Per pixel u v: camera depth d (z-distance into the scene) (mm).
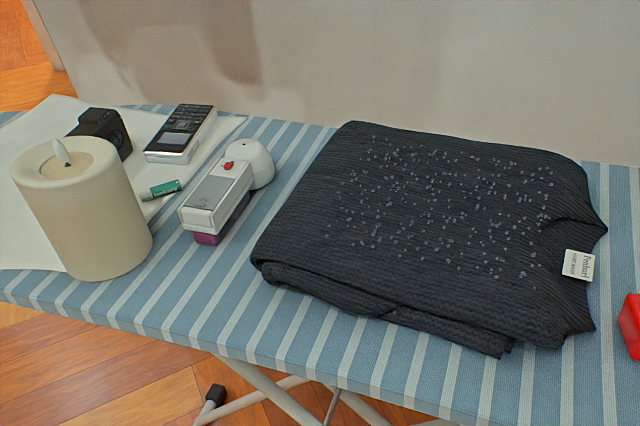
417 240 539
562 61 805
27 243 643
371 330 525
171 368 1556
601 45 776
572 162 634
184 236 638
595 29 766
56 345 1643
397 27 848
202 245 625
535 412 460
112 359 1593
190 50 1005
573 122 858
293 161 738
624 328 501
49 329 1688
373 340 517
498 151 649
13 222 672
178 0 947
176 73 1050
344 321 535
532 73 829
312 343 518
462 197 593
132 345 1623
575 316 505
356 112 972
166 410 1465
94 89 1148
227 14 932
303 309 548
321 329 529
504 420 457
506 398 469
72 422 1463
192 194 613
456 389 477
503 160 637
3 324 1715
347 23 871
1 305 1771
